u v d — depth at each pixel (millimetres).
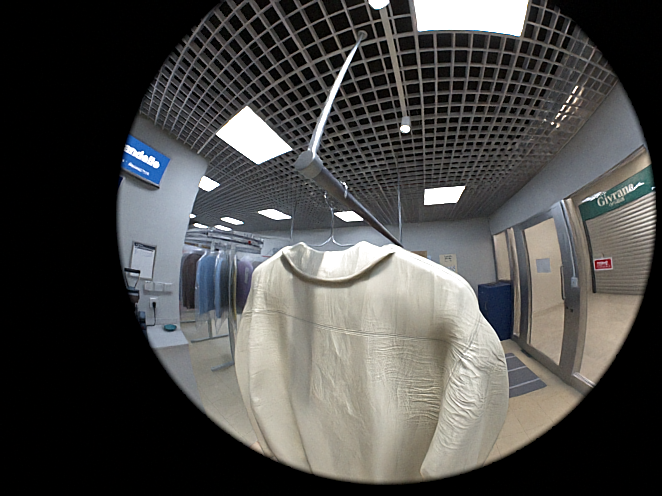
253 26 472
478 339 136
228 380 726
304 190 2082
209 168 1272
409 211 3026
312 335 188
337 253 224
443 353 157
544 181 1406
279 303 212
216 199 2097
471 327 144
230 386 660
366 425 113
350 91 1345
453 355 139
